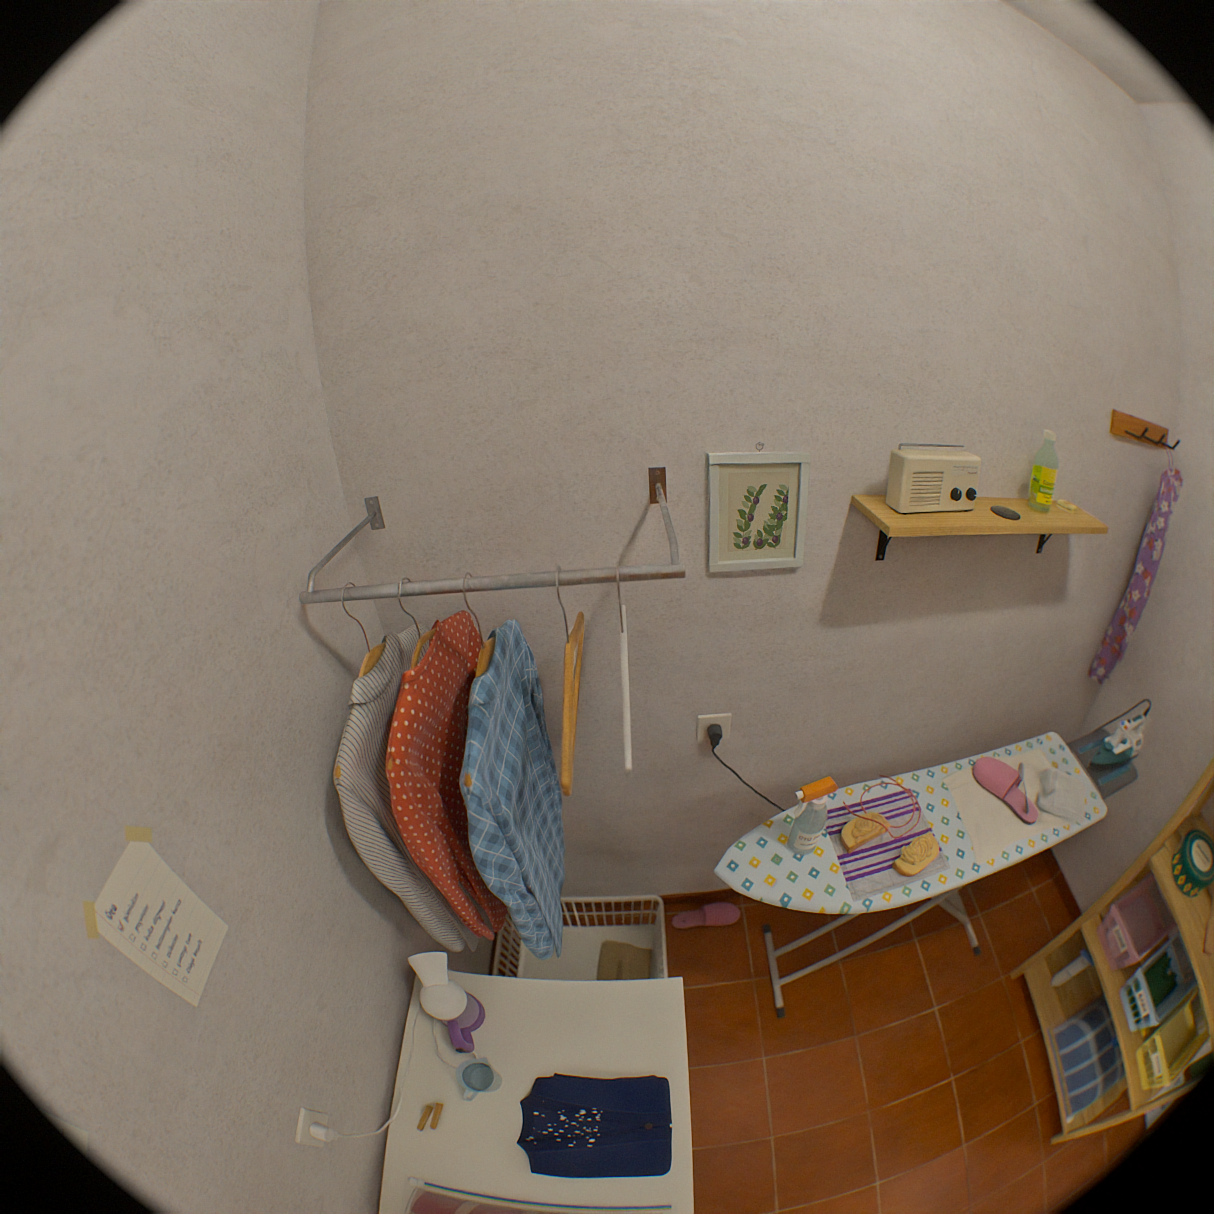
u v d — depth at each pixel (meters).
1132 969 0.500
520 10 0.430
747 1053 1.102
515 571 1.020
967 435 0.847
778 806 1.303
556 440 0.891
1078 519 0.786
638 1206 0.363
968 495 0.795
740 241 0.702
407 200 0.653
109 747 0.326
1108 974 0.553
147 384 0.386
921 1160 0.498
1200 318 0.445
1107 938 0.661
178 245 0.364
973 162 0.531
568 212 0.683
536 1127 0.535
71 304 0.221
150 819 0.363
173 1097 0.160
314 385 0.797
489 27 0.452
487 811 0.661
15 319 0.145
